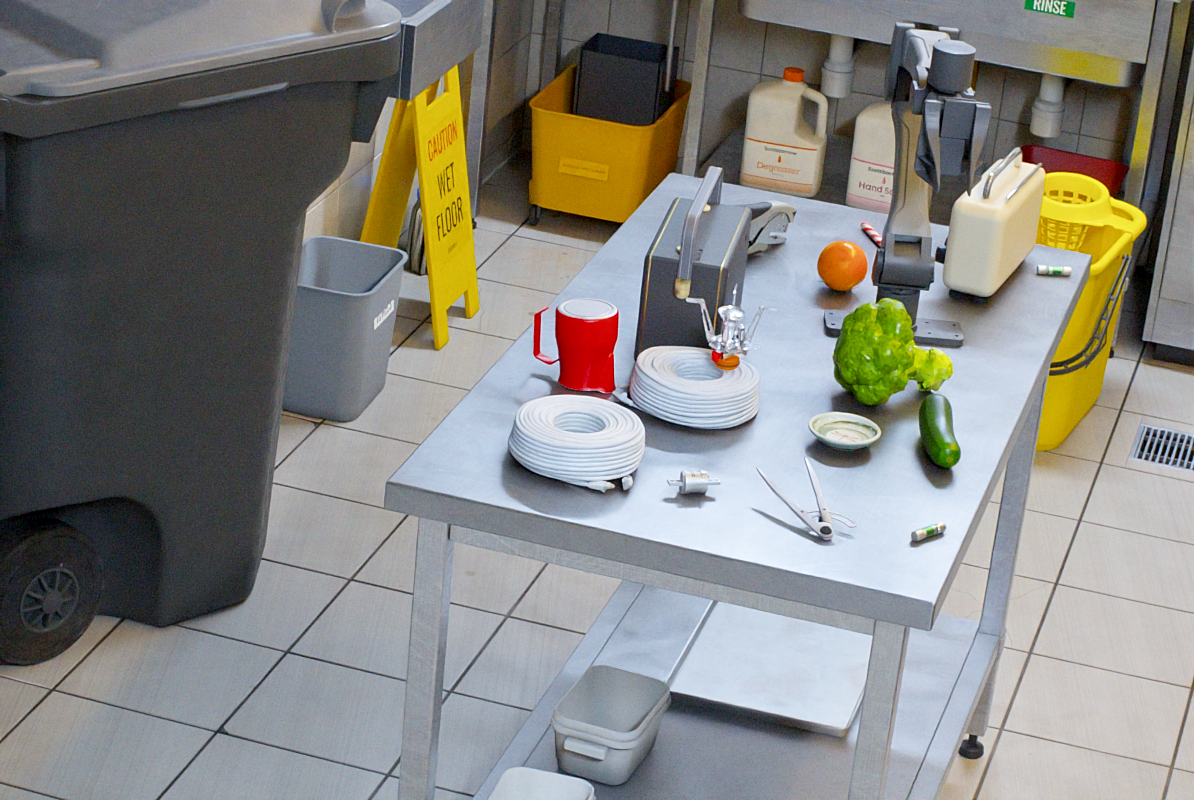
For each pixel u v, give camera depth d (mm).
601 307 3987
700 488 3727
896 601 3539
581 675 4634
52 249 4612
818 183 6870
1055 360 6071
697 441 3883
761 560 3586
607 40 7216
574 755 4334
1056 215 6214
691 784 4365
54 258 4631
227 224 4837
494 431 3851
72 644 5010
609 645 4731
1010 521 4803
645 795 4324
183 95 4600
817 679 4687
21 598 4876
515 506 3657
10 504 4849
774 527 3672
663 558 3610
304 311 5880
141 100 4545
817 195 6888
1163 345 6681
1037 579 5630
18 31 4651
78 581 4954
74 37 4577
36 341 4705
